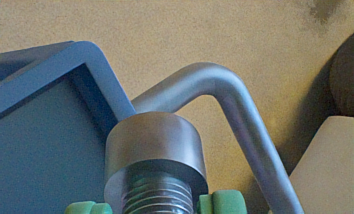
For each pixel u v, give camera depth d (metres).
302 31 1.396
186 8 1.226
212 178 1.295
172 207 0.130
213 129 1.285
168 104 0.309
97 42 1.130
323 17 1.429
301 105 1.412
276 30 1.354
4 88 0.258
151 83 1.198
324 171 1.037
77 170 0.302
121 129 0.149
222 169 1.306
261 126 0.343
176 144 0.141
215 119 1.286
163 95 0.308
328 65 1.450
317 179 1.037
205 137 1.276
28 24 1.057
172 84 0.312
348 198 0.925
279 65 1.367
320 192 1.001
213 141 1.288
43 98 0.289
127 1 1.155
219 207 0.115
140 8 1.171
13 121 0.282
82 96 0.300
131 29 1.165
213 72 0.322
